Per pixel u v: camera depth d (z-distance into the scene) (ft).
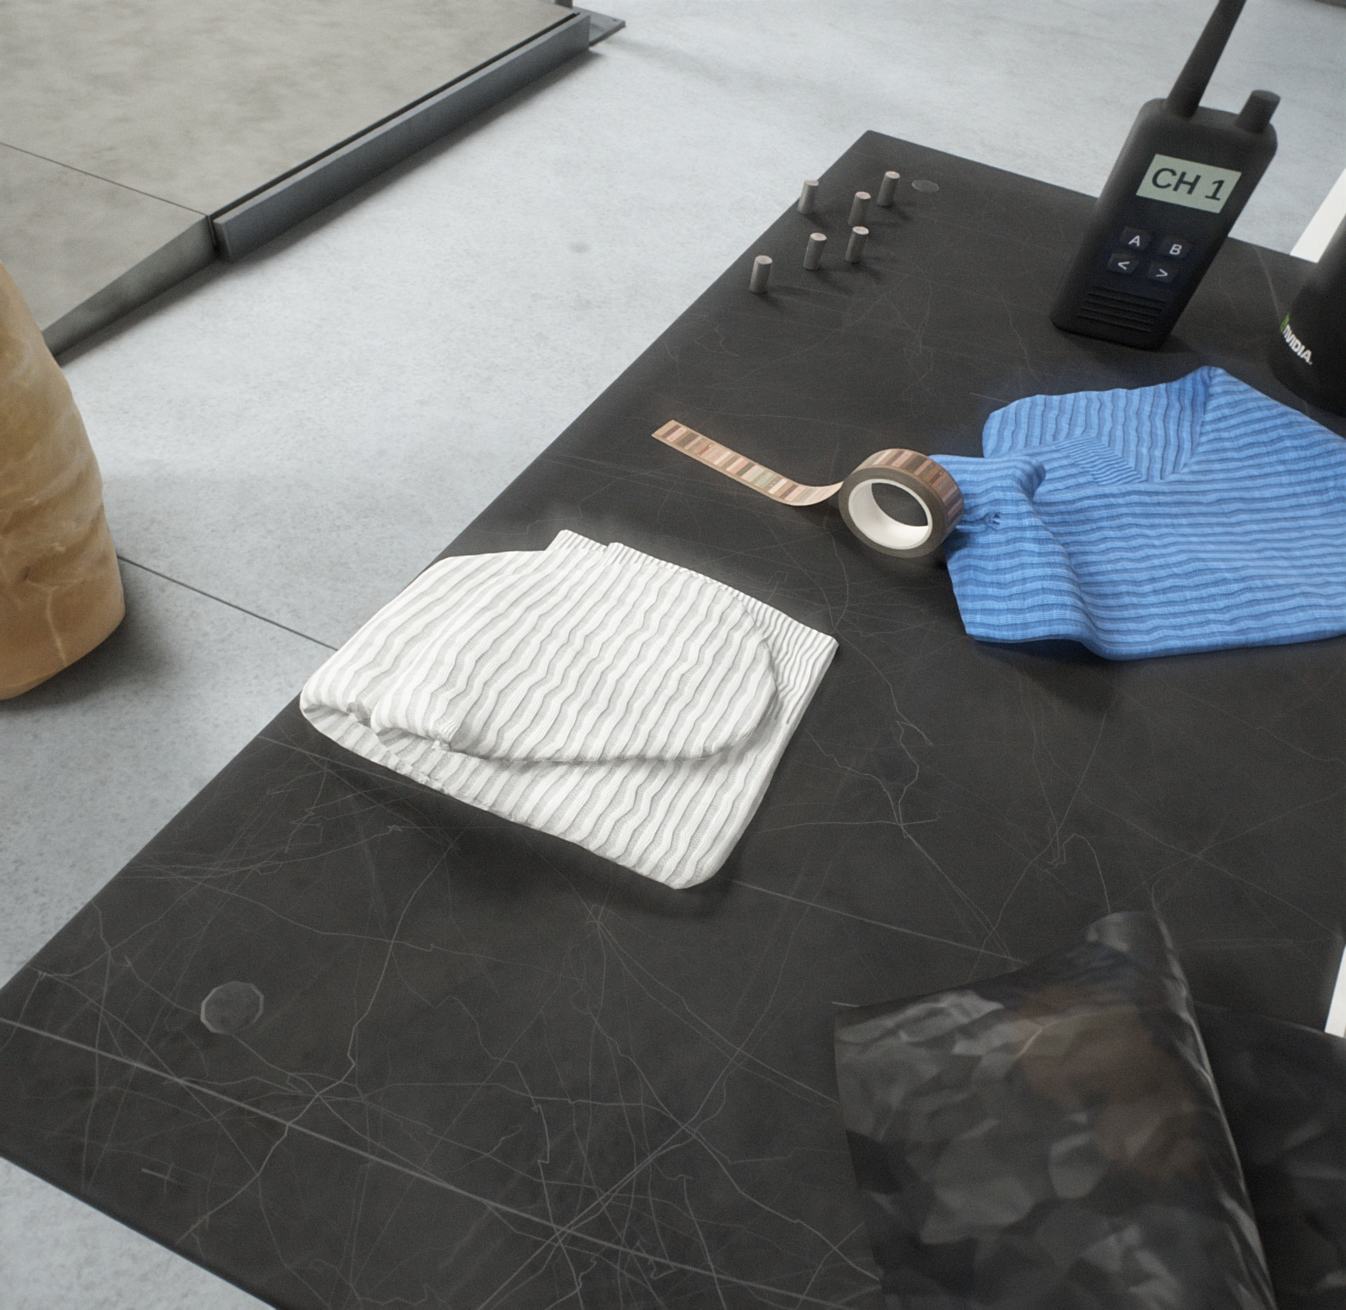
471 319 6.153
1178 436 1.675
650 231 6.975
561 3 8.752
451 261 6.506
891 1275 0.881
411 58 7.553
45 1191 3.171
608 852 1.079
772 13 9.548
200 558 4.792
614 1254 0.889
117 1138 0.904
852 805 1.194
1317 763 1.305
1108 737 1.296
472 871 1.094
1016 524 1.353
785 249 1.932
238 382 5.582
